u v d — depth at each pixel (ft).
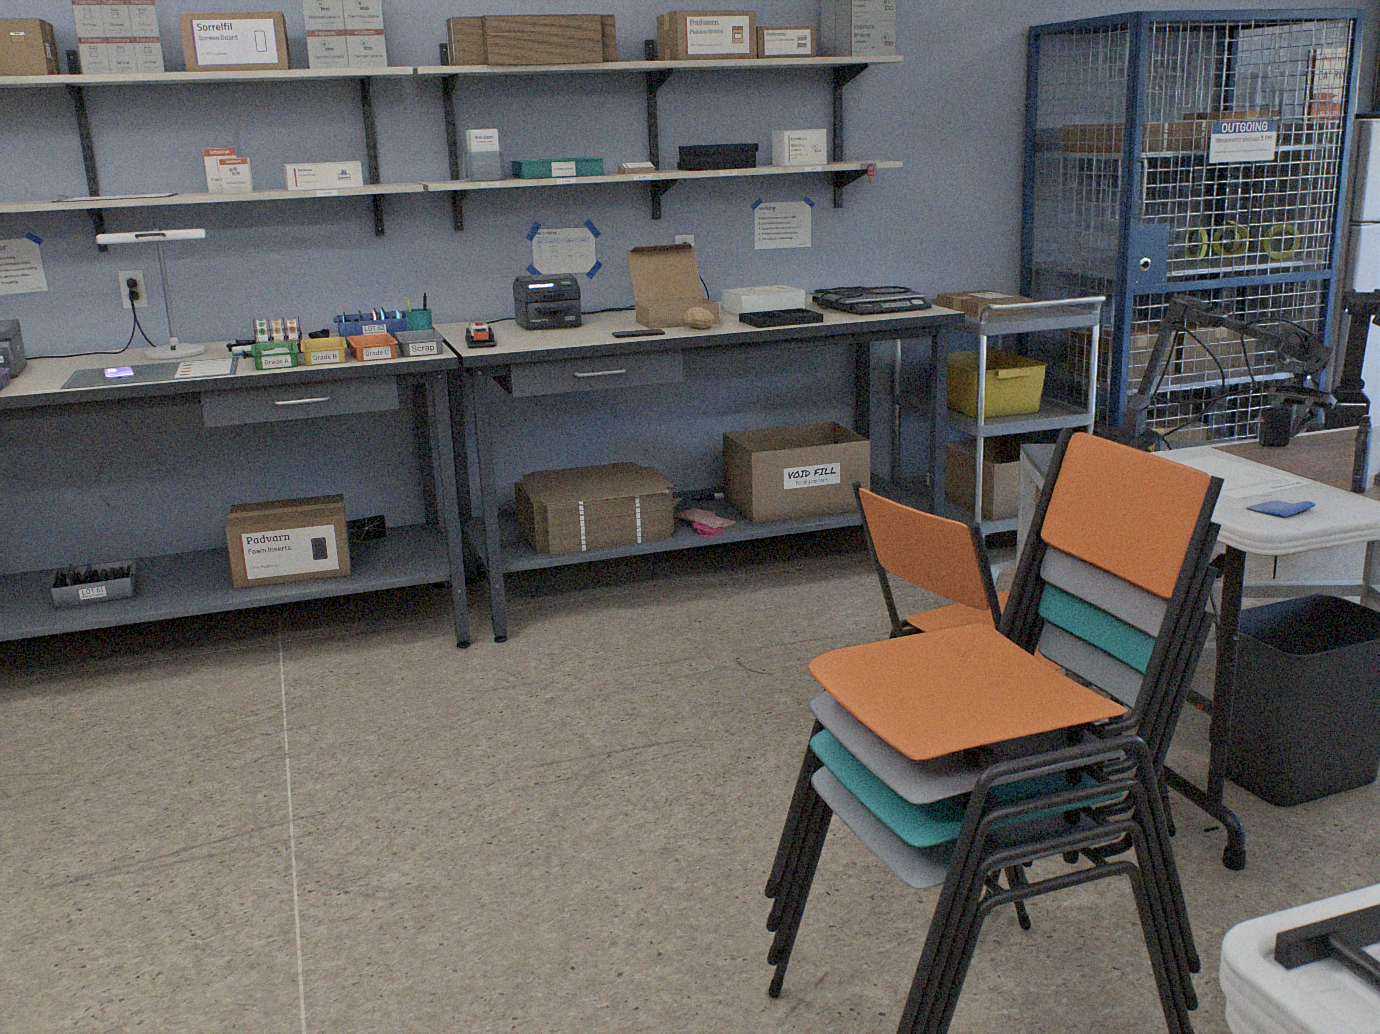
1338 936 3.783
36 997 7.924
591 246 14.594
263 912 8.707
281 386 11.777
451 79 13.252
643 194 14.629
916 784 6.124
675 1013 7.563
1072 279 16.624
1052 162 16.103
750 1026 7.430
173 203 12.340
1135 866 6.335
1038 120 15.896
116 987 7.989
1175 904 6.509
